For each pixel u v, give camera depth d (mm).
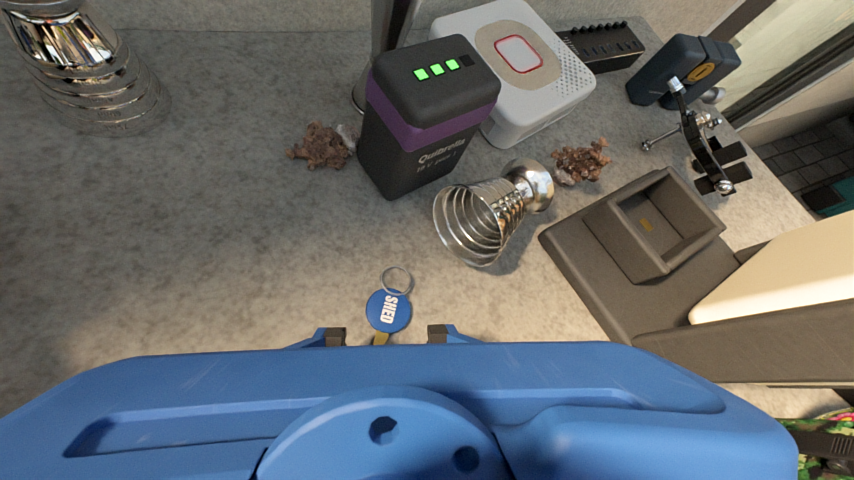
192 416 96
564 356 126
